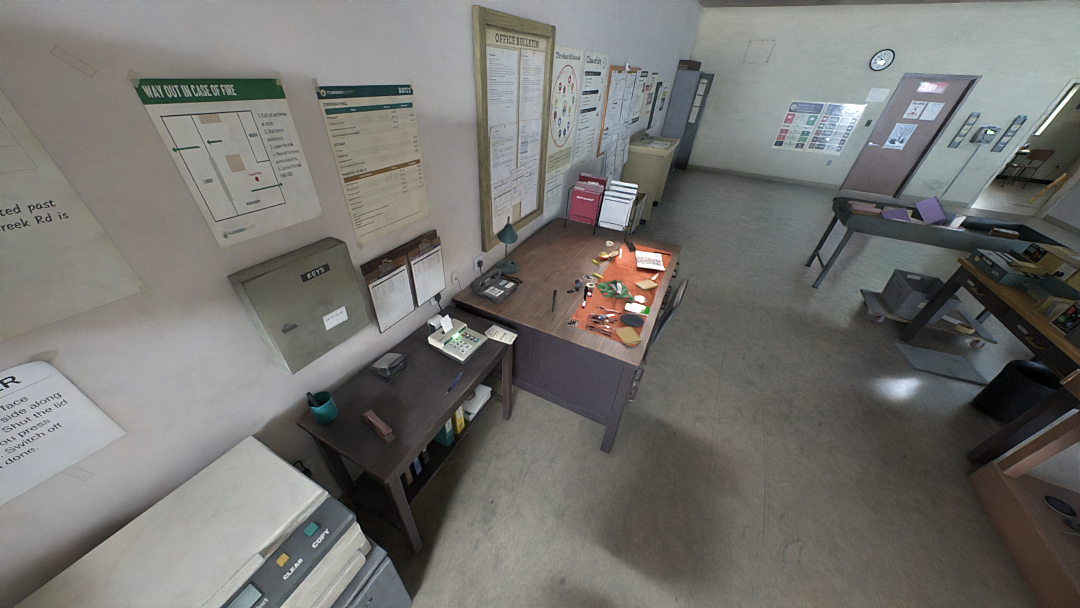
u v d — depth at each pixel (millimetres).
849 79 6506
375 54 1190
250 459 1046
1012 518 1761
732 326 3188
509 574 1563
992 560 1700
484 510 1781
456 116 1634
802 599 1537
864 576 1619
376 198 1368
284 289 1067
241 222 986
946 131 6275
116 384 857
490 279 2083
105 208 755
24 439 750
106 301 797
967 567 1670
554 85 2400
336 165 1183
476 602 1477
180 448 1025
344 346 1454
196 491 965
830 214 5999
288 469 1026
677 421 2290
